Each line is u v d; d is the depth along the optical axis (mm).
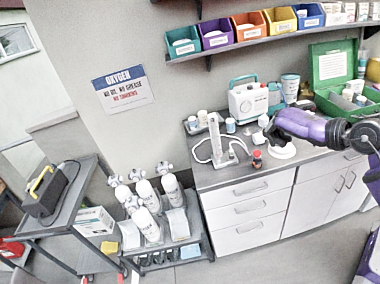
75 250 1630
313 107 1010
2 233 1702
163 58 1082
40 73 3732
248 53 1126
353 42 978
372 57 1155
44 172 1035
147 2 906
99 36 964
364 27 1080
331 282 996
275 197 919
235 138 1016
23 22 3312
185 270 1317
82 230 1444
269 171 787
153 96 1208
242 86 1074
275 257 1238
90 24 922
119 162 1476
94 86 1111
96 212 1393
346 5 841
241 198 879
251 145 938
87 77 1078
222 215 941
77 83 1088
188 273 1295
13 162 2655
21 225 943
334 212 1155
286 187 896
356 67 1014
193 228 1171
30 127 1177
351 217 1285
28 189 977
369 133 348
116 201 1736
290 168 798
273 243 1322
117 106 1206
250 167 820
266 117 1024
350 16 876
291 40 1105
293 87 1106
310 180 885
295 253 1220
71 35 935
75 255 1586
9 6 2776
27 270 1505
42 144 1286
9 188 1483
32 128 1183
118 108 1215
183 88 1204
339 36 1111
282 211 1017
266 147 899
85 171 1269
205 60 1120
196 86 1208
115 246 1366
